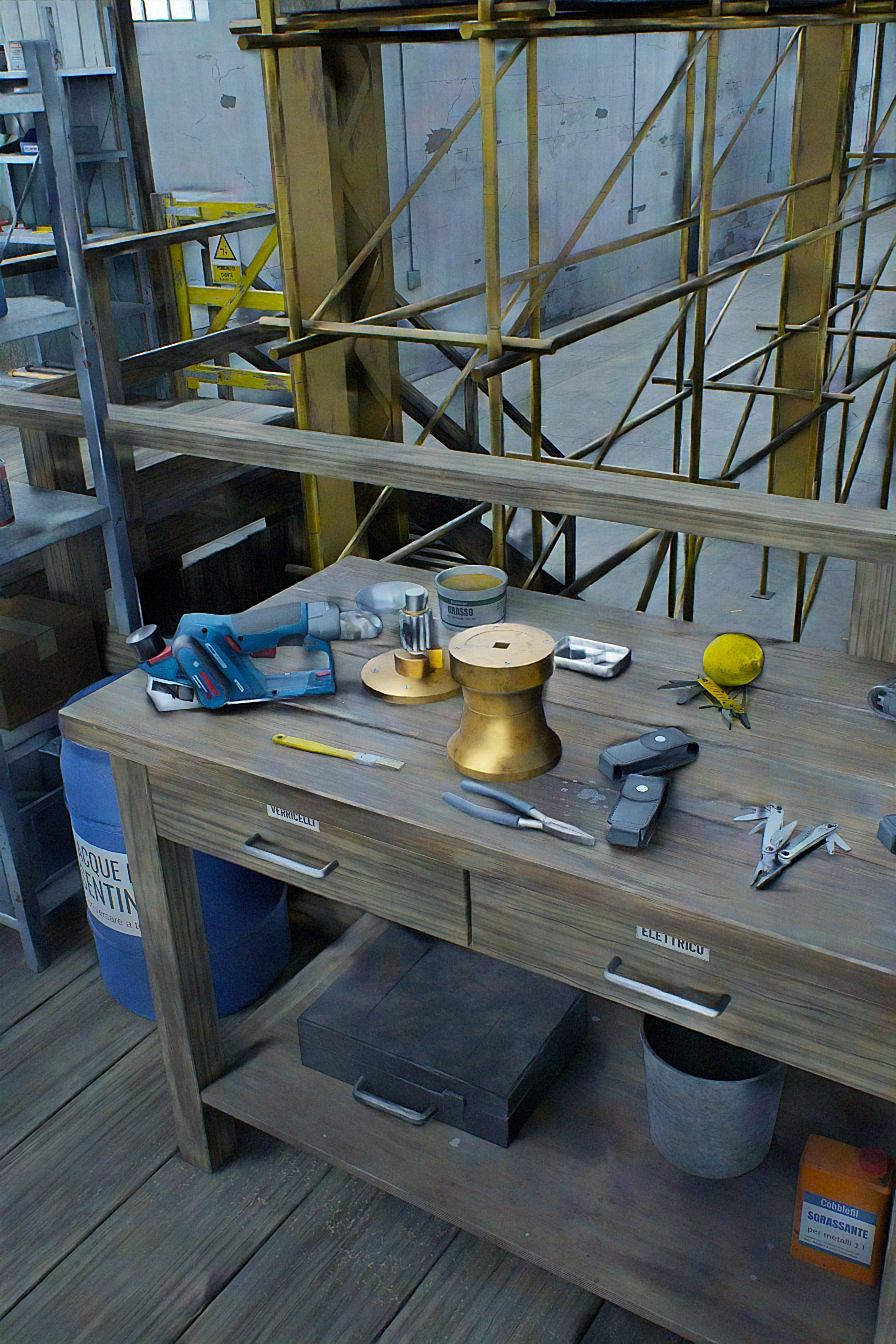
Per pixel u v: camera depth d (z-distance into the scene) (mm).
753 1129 1829
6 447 6313
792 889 1349
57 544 2719
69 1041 2458
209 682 1724
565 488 1985
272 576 6521
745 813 1484
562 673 1832
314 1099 2046
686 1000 1392
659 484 1973
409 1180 1891
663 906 1344
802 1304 1680
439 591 1972
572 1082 2055
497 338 4327
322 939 2708
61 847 2724
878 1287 1698
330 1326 1885
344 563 2262
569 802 1521
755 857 1404
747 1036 1407
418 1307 1907
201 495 5559
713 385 7828
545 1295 1916
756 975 1367
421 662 1790
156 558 5889
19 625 2589
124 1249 2022
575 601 2065
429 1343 1853
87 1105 2305
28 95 2200
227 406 6866
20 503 2585
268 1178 2138
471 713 1578
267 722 1736
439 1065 1960
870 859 1391
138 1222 2068
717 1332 1649
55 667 2598
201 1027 2040
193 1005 2011
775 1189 1849
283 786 1597
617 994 1487
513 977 2138
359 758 1621
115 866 2322
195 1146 2137
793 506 1856
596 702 1747
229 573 6238
